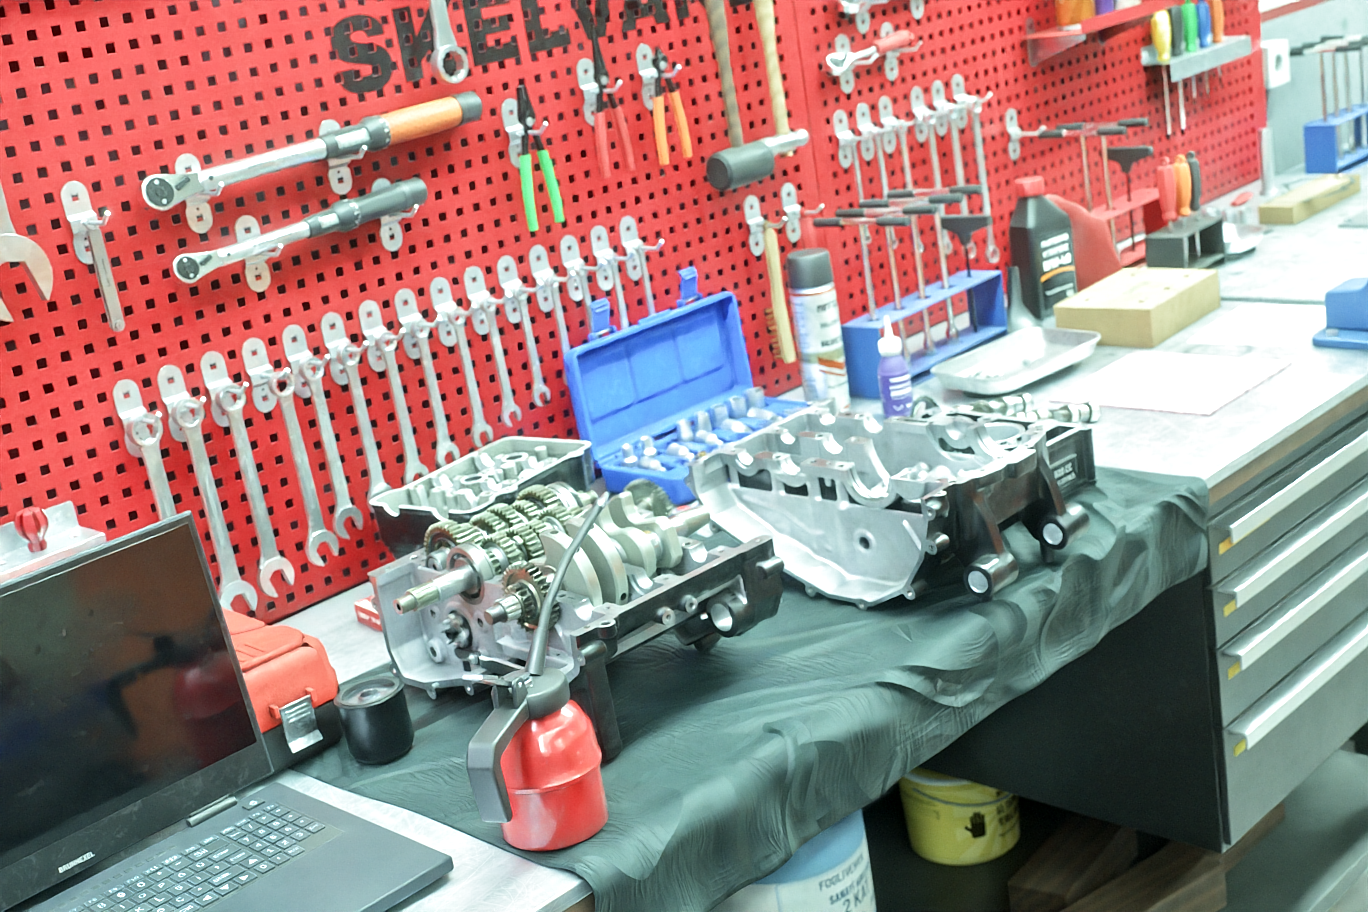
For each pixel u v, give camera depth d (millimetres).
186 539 1608
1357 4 3988
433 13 2153
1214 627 2218
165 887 1502
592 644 1601
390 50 2161
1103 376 2532
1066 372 2594
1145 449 2225
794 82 2669
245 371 2067
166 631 1594
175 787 1598
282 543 2126
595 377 2404
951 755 2612
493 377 2369
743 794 1563
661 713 1718
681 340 2511
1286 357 2495
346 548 2191
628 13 2423
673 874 1511
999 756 2545
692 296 2515
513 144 2306
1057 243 2880
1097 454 2236
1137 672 2323
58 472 1919
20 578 1506
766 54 2577
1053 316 2904
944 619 1827
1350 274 2862
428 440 2261
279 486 2115
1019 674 1851
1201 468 2130
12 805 1498
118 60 1919
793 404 2527
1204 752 2288
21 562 1847
